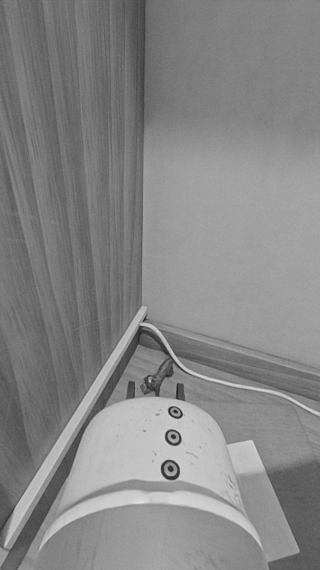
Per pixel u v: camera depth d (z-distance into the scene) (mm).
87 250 178
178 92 198
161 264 298
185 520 66
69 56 121
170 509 67
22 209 116
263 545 208
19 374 141
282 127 189
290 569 197
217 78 185
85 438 112
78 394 220
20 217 116
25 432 159
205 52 179
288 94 177
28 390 152
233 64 178
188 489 84
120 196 207
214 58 179
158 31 181
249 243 248
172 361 325
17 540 180
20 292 127
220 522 69
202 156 218
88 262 183
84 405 226
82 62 130
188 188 237
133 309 313
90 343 219
